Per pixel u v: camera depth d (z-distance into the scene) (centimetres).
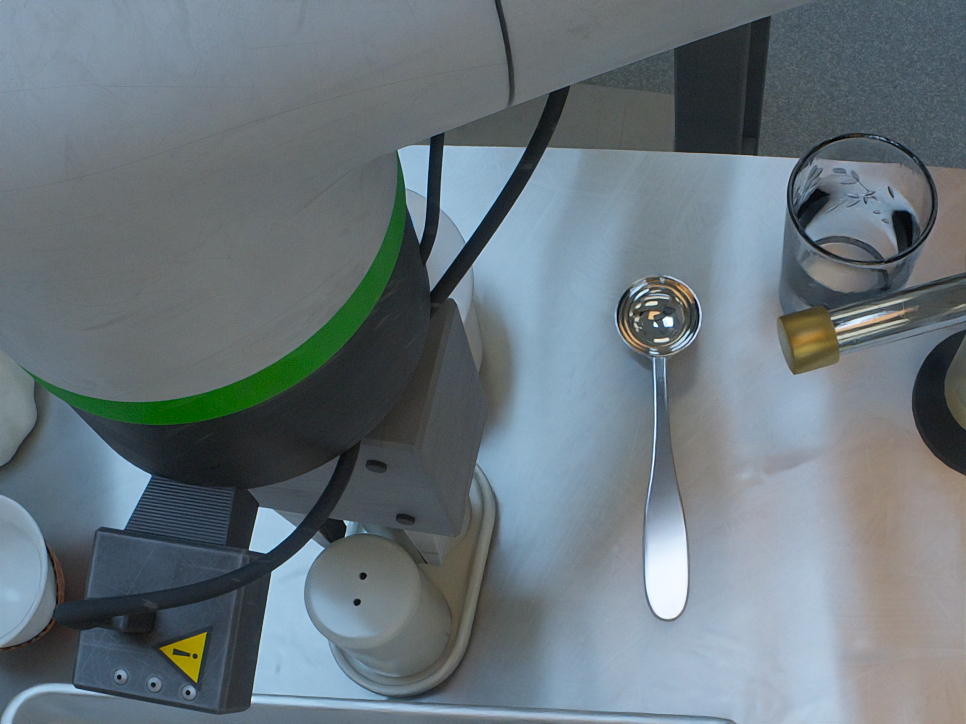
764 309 66.5
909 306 49.2
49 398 65.6
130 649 35.6
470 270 58.0
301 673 63.5
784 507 64.9
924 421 64.7
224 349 29.3
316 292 29.8
